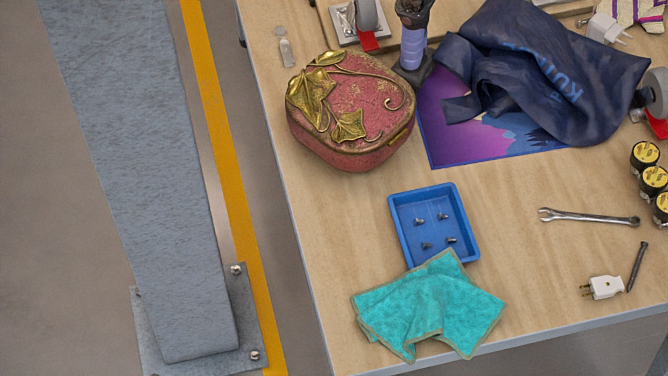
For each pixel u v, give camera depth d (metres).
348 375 1.473
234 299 2.474
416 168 1.645
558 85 1.654
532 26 1.709
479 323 1.500
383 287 1.534
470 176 1.635
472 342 1.490
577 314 1.514
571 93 1.647
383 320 1.490
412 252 1.566
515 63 1.669
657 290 1.531
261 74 1.743
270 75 1.742
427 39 1.756
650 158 1.590
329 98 1.609
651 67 1.737
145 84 1.624
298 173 1.643
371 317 1.485
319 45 1.772
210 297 2.191
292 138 1.677
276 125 1.690
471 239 1.554
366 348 1.492
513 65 1.664
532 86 1.662
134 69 1.591
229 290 2.487
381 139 1.573
